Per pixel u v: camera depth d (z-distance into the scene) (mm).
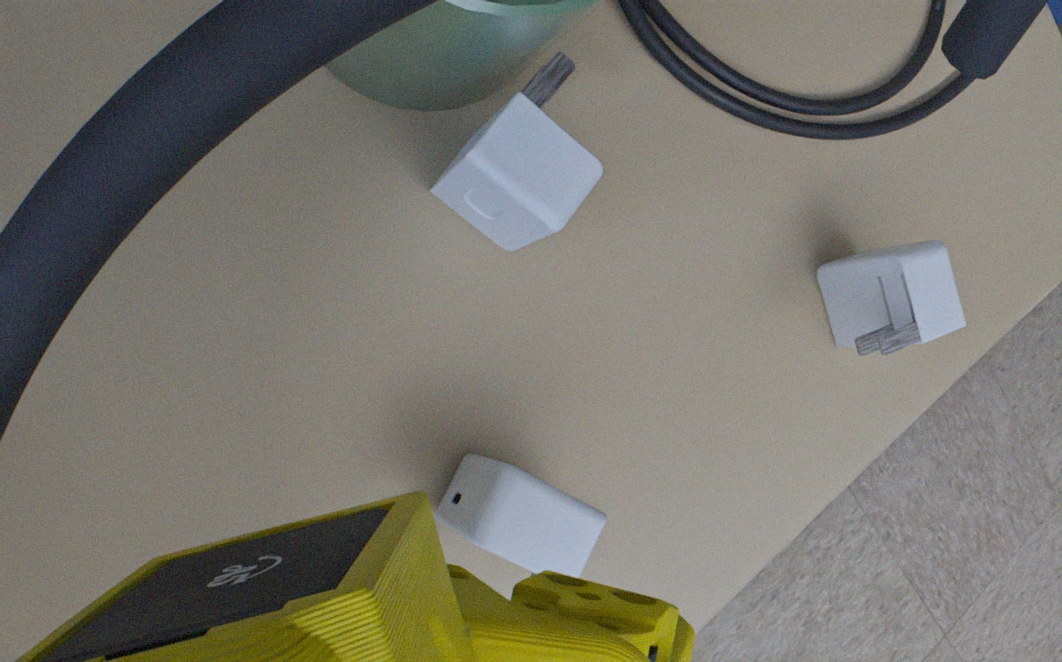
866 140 348
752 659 1149
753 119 308
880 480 1278
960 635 1398
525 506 220
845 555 1243
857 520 1254
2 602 162
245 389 208
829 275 330
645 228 289
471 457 244
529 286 264
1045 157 417
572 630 99
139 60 178
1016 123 403
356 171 225
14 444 164
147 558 190
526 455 267
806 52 326
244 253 205
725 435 315
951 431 1364
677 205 297
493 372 258
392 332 236
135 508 188
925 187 370
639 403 292
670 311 298
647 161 288
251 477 210
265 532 76
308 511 222
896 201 360
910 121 355
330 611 51
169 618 50
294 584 55
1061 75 421
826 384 343
